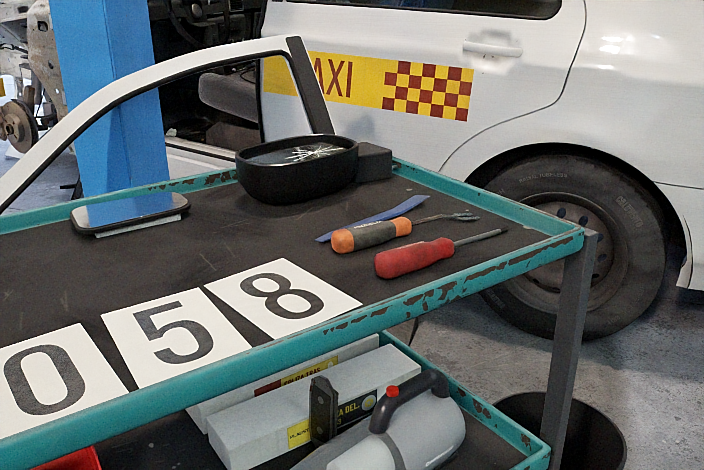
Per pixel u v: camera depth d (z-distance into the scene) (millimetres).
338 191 919
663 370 1887
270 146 930
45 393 490
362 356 1045
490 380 1866
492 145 1846
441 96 1865
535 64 1708
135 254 731
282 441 897
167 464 888
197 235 779
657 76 1589
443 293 614
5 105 3068
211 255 725
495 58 1782
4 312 610
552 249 698
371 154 940
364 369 1011
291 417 906
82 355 539
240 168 856
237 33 3242
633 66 1613
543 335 2060
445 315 2215
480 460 886
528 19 1714
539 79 1718
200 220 825
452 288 619
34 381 504
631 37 1613
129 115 1343
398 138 1992
